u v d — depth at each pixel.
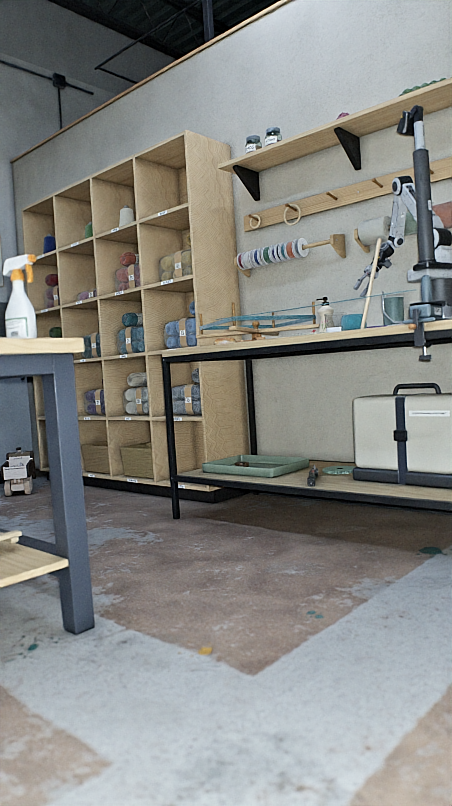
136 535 2.411
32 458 3.689
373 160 2.500
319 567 1.878
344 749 0.956
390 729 1.001
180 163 3.187
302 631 1.419
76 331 3.697
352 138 2.486
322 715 1.059
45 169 4.196
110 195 3.417
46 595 1.769
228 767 0.930
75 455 1.477
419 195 1.950
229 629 1.458
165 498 3.127
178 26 5.434
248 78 2.909
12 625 1.554
